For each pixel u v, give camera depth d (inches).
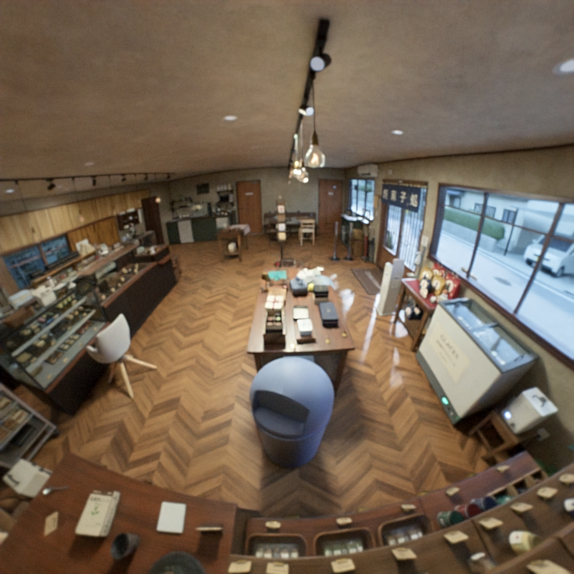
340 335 61.57
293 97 39.54
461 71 16.76
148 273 119.97
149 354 88.74
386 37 14.73
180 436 53.21
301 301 79.94
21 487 17.56
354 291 145.20
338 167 247.53
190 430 56.18
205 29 13.84
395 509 20.48
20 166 31.17
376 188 169.49
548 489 10.09
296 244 249.26
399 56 17.91
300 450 37.74
